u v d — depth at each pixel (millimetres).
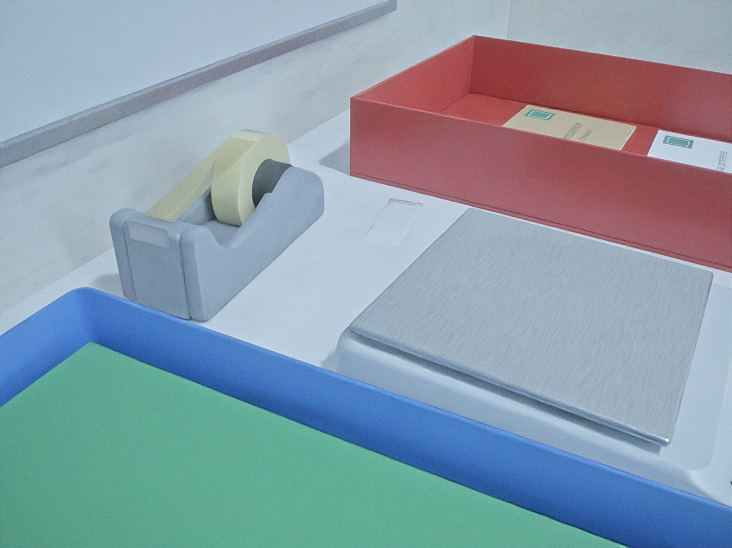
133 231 352
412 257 435
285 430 257
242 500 229
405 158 509
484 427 239
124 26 386
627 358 293
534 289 338
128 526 218
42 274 392
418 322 312
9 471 236
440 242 377
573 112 680
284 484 235
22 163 360
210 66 458
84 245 415
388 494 232
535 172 462
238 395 294
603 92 658
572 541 217
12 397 288
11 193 359
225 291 377
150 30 405
